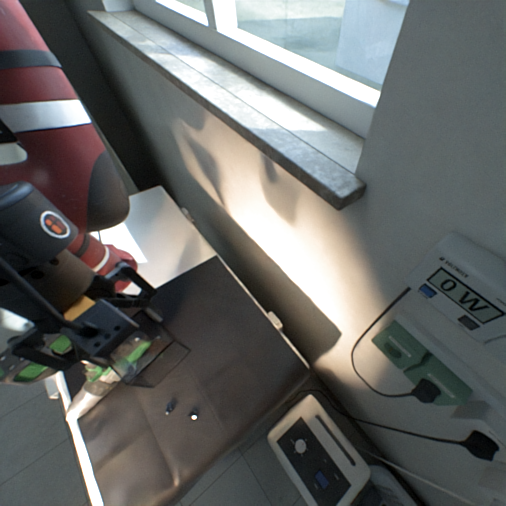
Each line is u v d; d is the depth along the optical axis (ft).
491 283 0.756
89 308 0.702
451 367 1.253
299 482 2.347
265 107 1.460
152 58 1.821
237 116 1.371
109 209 1.377
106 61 3.806
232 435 1.642
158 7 2.248
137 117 4.291
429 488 2.787
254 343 2.006
